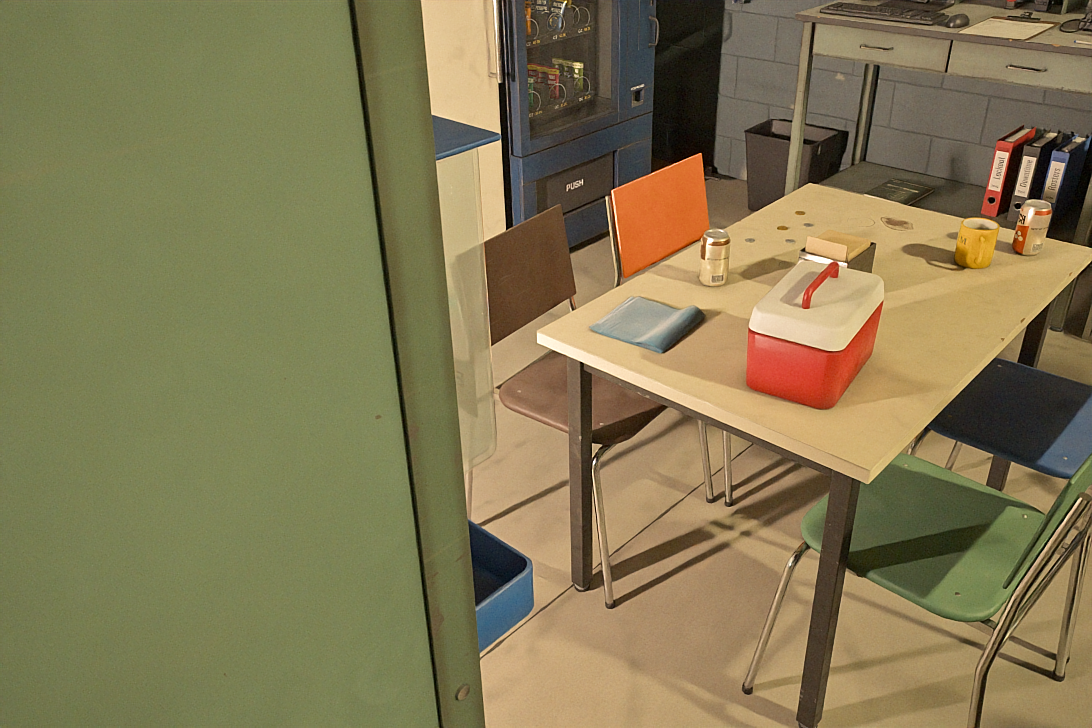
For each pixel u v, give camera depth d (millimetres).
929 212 2556
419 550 367
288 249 278
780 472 2803
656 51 4999
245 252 268
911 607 2333
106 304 244
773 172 4392
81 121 225
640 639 2259
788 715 2068
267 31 251
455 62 3384
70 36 218
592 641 2257
